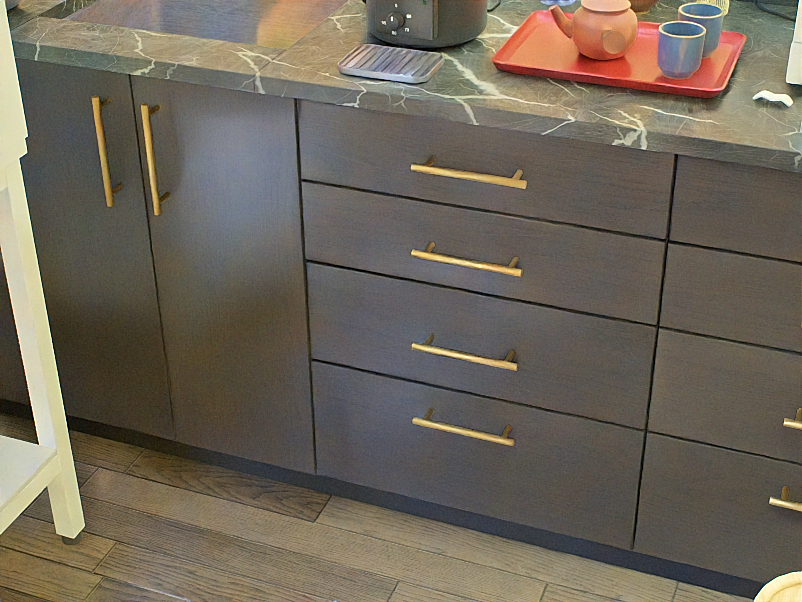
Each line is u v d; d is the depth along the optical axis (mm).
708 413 2053
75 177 2289
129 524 2480
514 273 2002
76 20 2365
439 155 1998
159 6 2587
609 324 2038
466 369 2184
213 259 2267
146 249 2312
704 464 2104
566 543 2389
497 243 2039
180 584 2341
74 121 2227
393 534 2450
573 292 2032
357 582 2341
